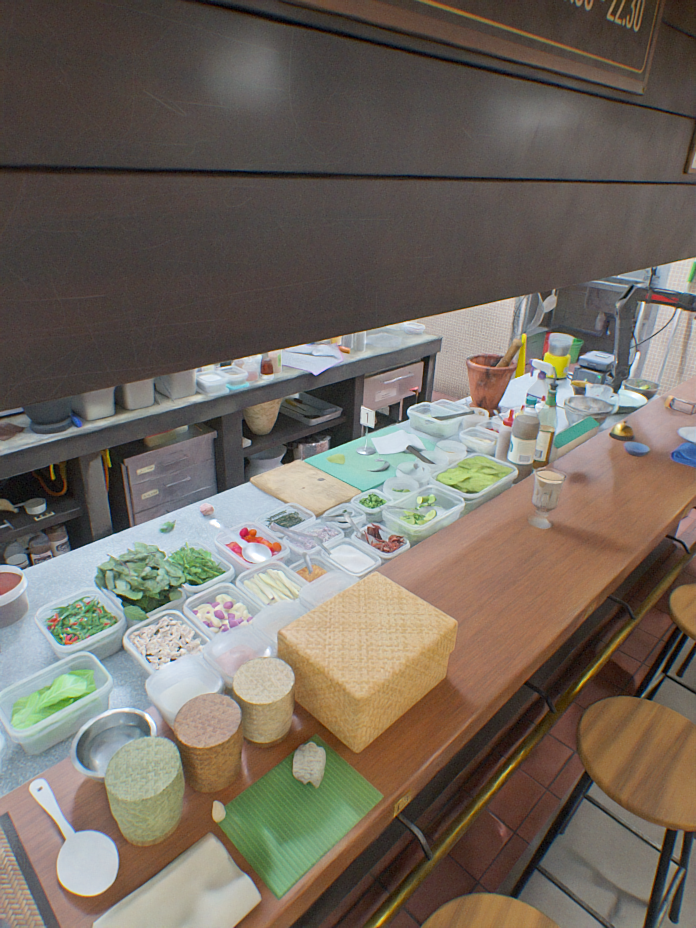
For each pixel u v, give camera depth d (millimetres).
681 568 2628
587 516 1627
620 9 1065
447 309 981
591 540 1521
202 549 1373
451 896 1641
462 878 1684
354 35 711
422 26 757
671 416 2330
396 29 735
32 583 1371
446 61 831
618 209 1306
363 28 715
